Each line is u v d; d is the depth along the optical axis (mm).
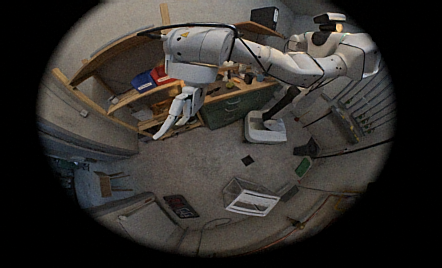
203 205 434
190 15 187
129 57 294
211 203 465
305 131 1092
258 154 949
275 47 716
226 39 66
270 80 721
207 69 105
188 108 157
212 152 1008
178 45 71
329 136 621
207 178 752
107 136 470
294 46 212
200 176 770
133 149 835
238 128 1249
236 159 928
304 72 110
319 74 87
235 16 252
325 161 433
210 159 940
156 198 401
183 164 877
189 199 496
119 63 273
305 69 106
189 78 111
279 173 694
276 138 748
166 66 102
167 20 102
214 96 535
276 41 604
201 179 740
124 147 678
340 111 398
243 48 118
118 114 619
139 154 889
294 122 1260
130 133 962
